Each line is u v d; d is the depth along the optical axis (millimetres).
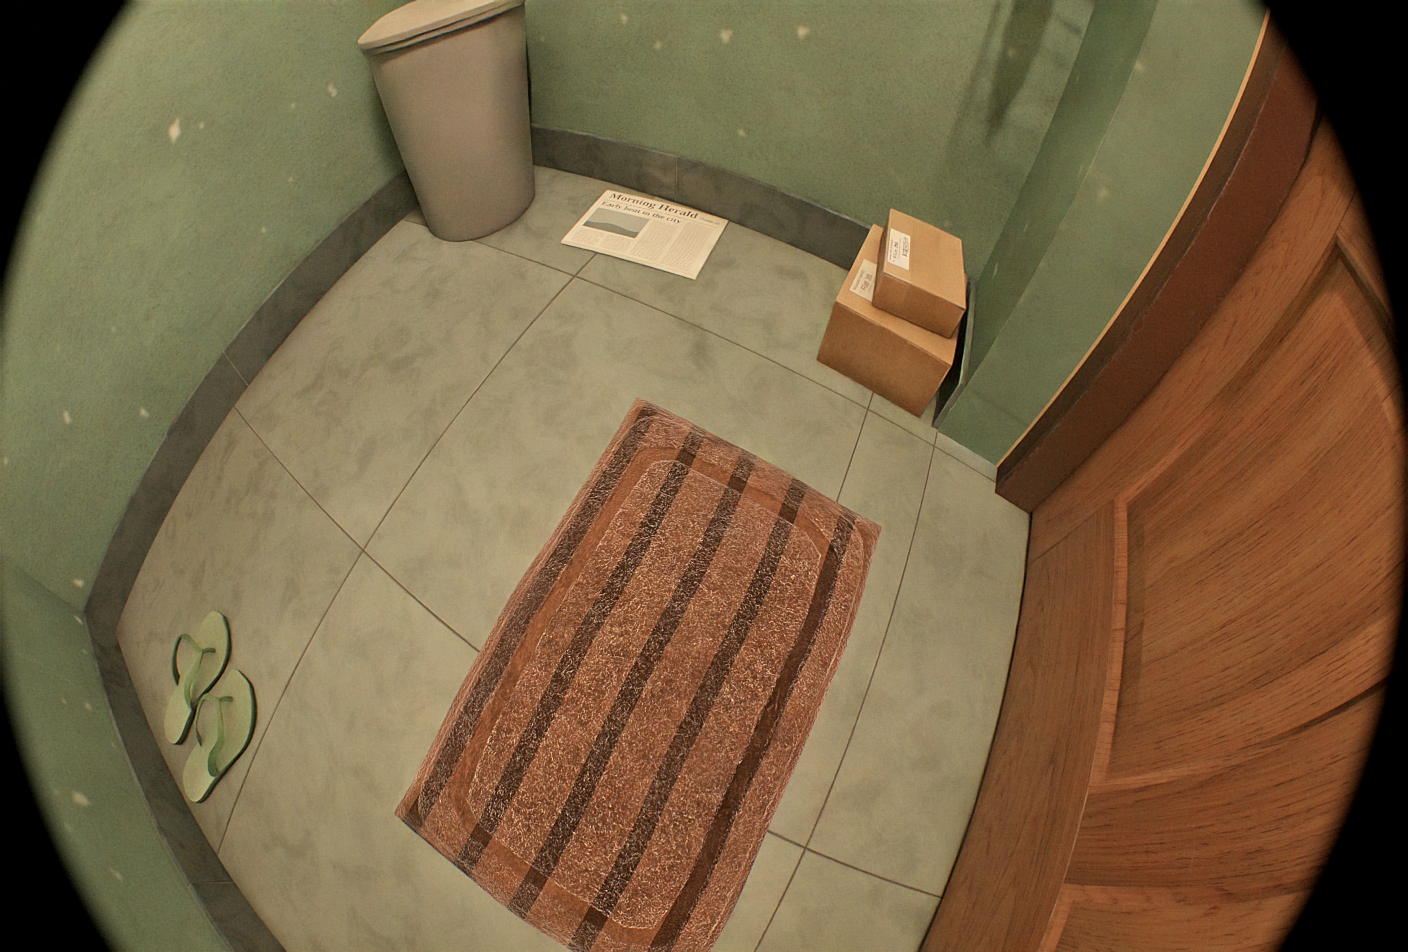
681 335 772
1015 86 469
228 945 225
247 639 500
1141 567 356
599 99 828
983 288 692
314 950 324
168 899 187
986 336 599
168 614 485
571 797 470
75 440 309
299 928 333
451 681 520
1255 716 145
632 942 396
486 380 716
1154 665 286
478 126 683
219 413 646
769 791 480
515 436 674
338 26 504
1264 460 199
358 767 456
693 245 869
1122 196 320
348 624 534
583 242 862
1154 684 276
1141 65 209
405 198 901
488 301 795
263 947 276
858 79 598
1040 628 514
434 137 661
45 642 195
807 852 459
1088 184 340
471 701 502
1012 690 519
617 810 468
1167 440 354
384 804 442
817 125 695
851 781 496
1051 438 546
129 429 438
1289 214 141
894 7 477
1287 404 171
